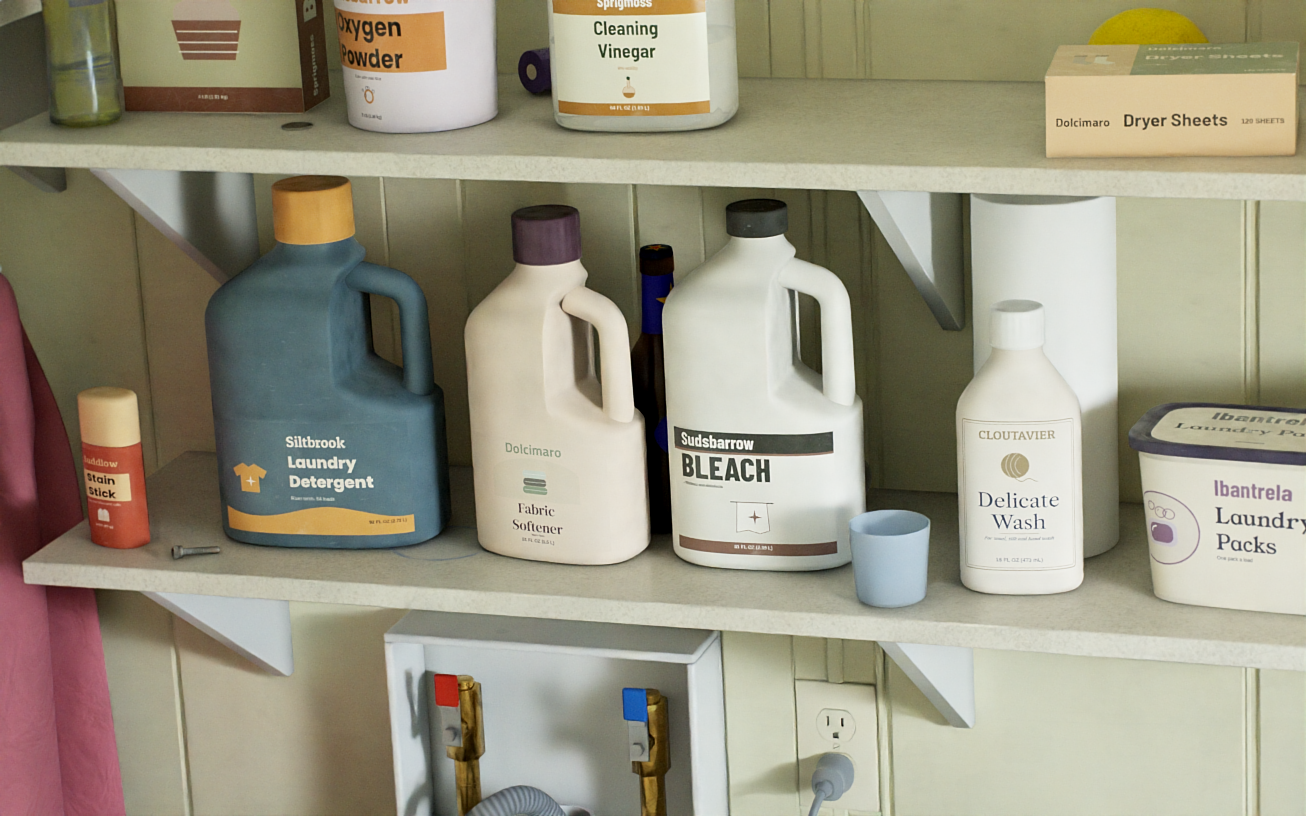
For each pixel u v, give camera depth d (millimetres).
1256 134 2408
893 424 2817
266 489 2748
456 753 2973
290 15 2691
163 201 2777
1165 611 2530
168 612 3085
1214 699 2798
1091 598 2563
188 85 2729
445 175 2552
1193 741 2814
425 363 2737
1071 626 2509
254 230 2941
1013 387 2535
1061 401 2535
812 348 2821
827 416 2616
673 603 2595
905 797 2909
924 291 2684
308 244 2704
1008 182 2419
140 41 2728
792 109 2642
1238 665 2468
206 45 2715
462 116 2627
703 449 2636
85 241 3003
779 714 2924
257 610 2981
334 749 3071
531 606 2632
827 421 2614
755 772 2947
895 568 2647
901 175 2442
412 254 2909
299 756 3084
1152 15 2563
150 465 3047
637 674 2953
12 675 2934
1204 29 2646
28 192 3007
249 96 2719
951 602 2569
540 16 2812
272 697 3076
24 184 3006
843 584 2617
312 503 2741
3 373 2912
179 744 3120
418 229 2901
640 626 2927
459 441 2945
